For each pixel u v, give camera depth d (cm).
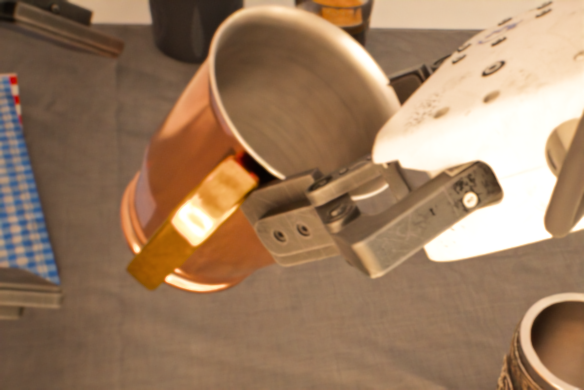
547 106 22.4
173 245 28.2
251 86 36.4
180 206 27.2
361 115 35.8
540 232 24.8
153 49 83.0
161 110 76.5
